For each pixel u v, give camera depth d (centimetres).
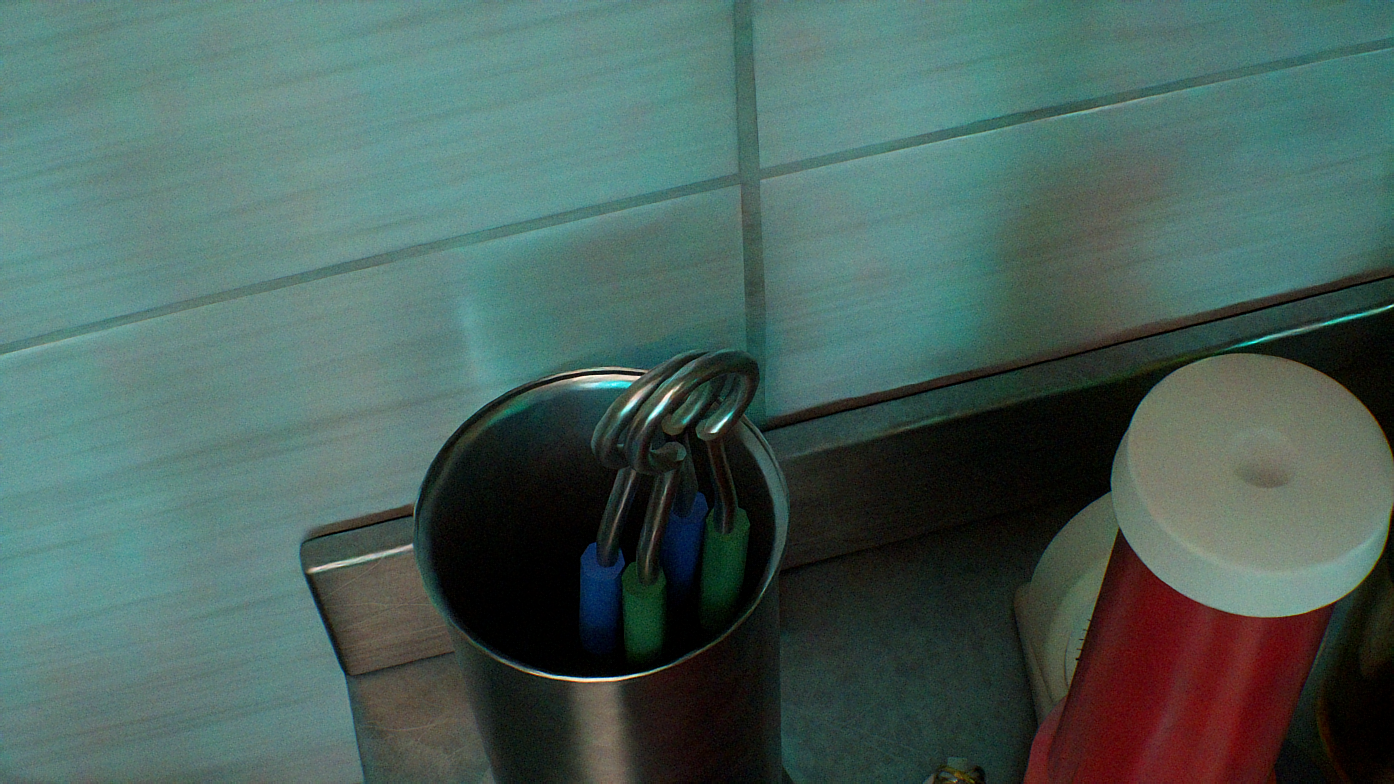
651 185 45.0
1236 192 51.4
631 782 39.8
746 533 35.2
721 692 38.4
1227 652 22.1
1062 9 44.1
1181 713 23.3
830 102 44.5
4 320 42.5
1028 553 57.2
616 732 38.0
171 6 37.1
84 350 44.0
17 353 43.4
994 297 52.1
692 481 34.2
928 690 54.4
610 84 42.2
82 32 37.0
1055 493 57.8
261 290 44.2
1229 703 23.0
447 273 45.4
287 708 58.6
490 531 42.2
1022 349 54.3
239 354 45.6
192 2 37.2
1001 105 46.1
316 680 57.8
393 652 54.7
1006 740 53.3
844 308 50.6
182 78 38.6
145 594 52.0
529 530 43.6
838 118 45.0
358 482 50.7
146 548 50.4
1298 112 49.4
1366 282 56.6
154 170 40.3
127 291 42.9
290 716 59.0
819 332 51.2
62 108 38.3
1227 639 21.8
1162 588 21.9
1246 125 49.2
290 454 49.1
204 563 51.7
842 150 45.9
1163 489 21.1
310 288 44.5
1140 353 54.2
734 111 43.9
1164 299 54.3
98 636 53.0
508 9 39.7
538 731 38.6
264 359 46.0
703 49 42.1
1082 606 47.9
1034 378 53.8
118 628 52.9
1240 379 22.0
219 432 47.6
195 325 44.4
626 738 38.2
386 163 42.2
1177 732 23.7
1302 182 51.8
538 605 46.0
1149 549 21.3
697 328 49.6
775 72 43.2
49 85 37.7
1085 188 49.5
